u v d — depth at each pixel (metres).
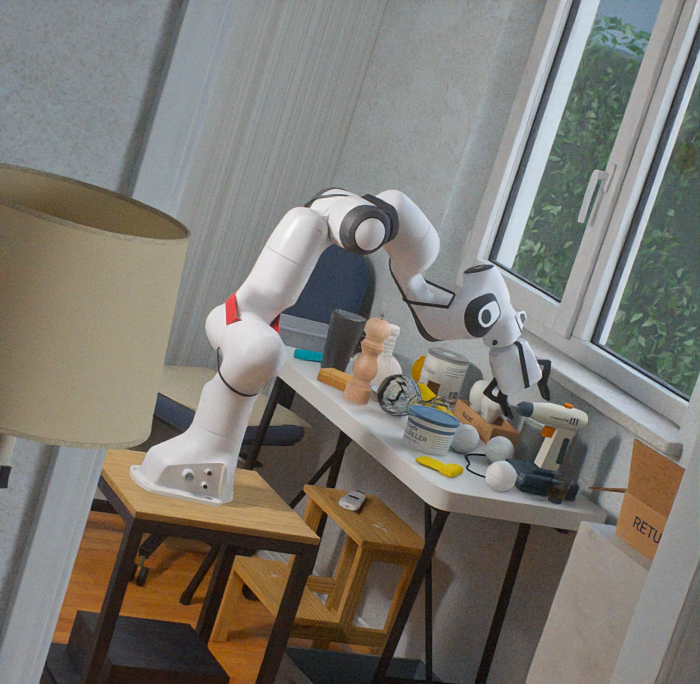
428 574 4.585
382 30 5.751
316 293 5.563
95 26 2.412
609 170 4.782
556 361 4.744
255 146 5.711
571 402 4.648
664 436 4.293
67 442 2.158
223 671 4.245
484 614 4.809
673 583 3.134
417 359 5.038
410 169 5.477
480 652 4.796
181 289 5.756
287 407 5.675
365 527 4.887
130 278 2.153
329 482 5.300
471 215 5.320
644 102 4.729
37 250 2.113
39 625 2.627
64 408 2.149
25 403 2.135
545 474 4.406
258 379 4.059
